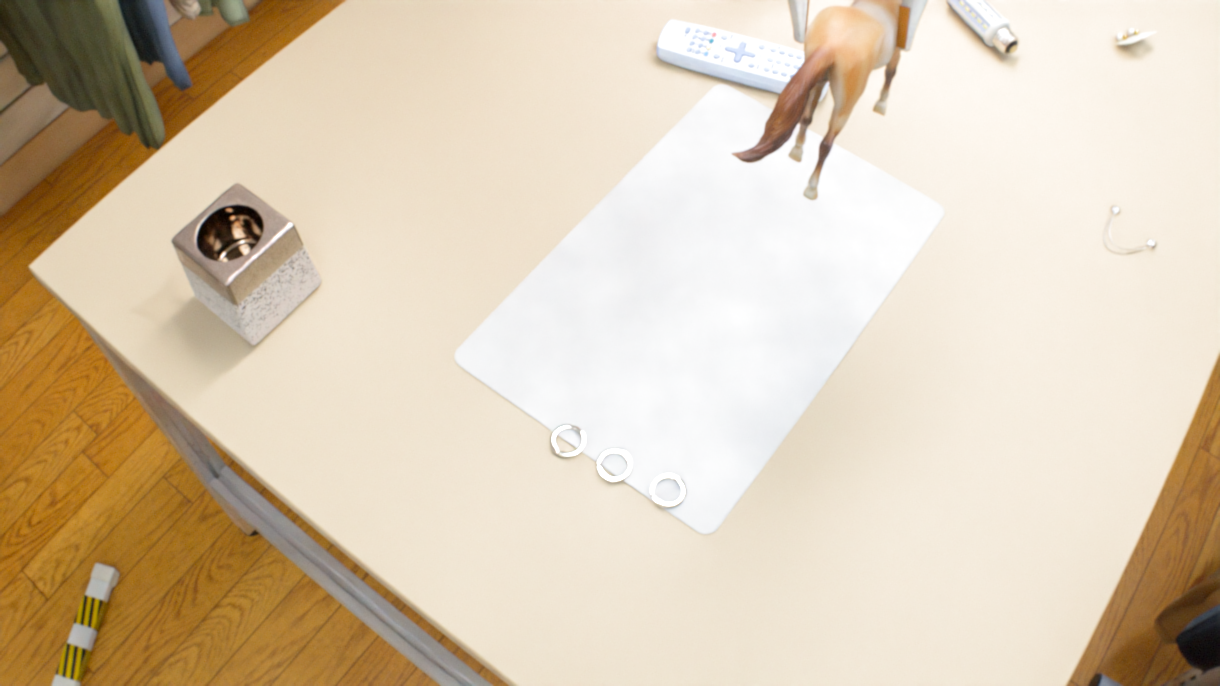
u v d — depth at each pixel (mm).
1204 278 989
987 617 810
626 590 817
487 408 894
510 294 951
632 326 937
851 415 900
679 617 806
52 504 1572
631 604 811
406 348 922
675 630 801
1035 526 850
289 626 1493
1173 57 1158
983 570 830
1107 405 911
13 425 1641
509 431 884
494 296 952
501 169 1027
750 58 1086
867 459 879
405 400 896
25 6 1391
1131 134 1086
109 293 944
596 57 1111
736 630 802
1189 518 1612
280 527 1351
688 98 1083
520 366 914
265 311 900
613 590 816
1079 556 837
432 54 1109
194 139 1043
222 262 849
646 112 1071
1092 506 860
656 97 1082
